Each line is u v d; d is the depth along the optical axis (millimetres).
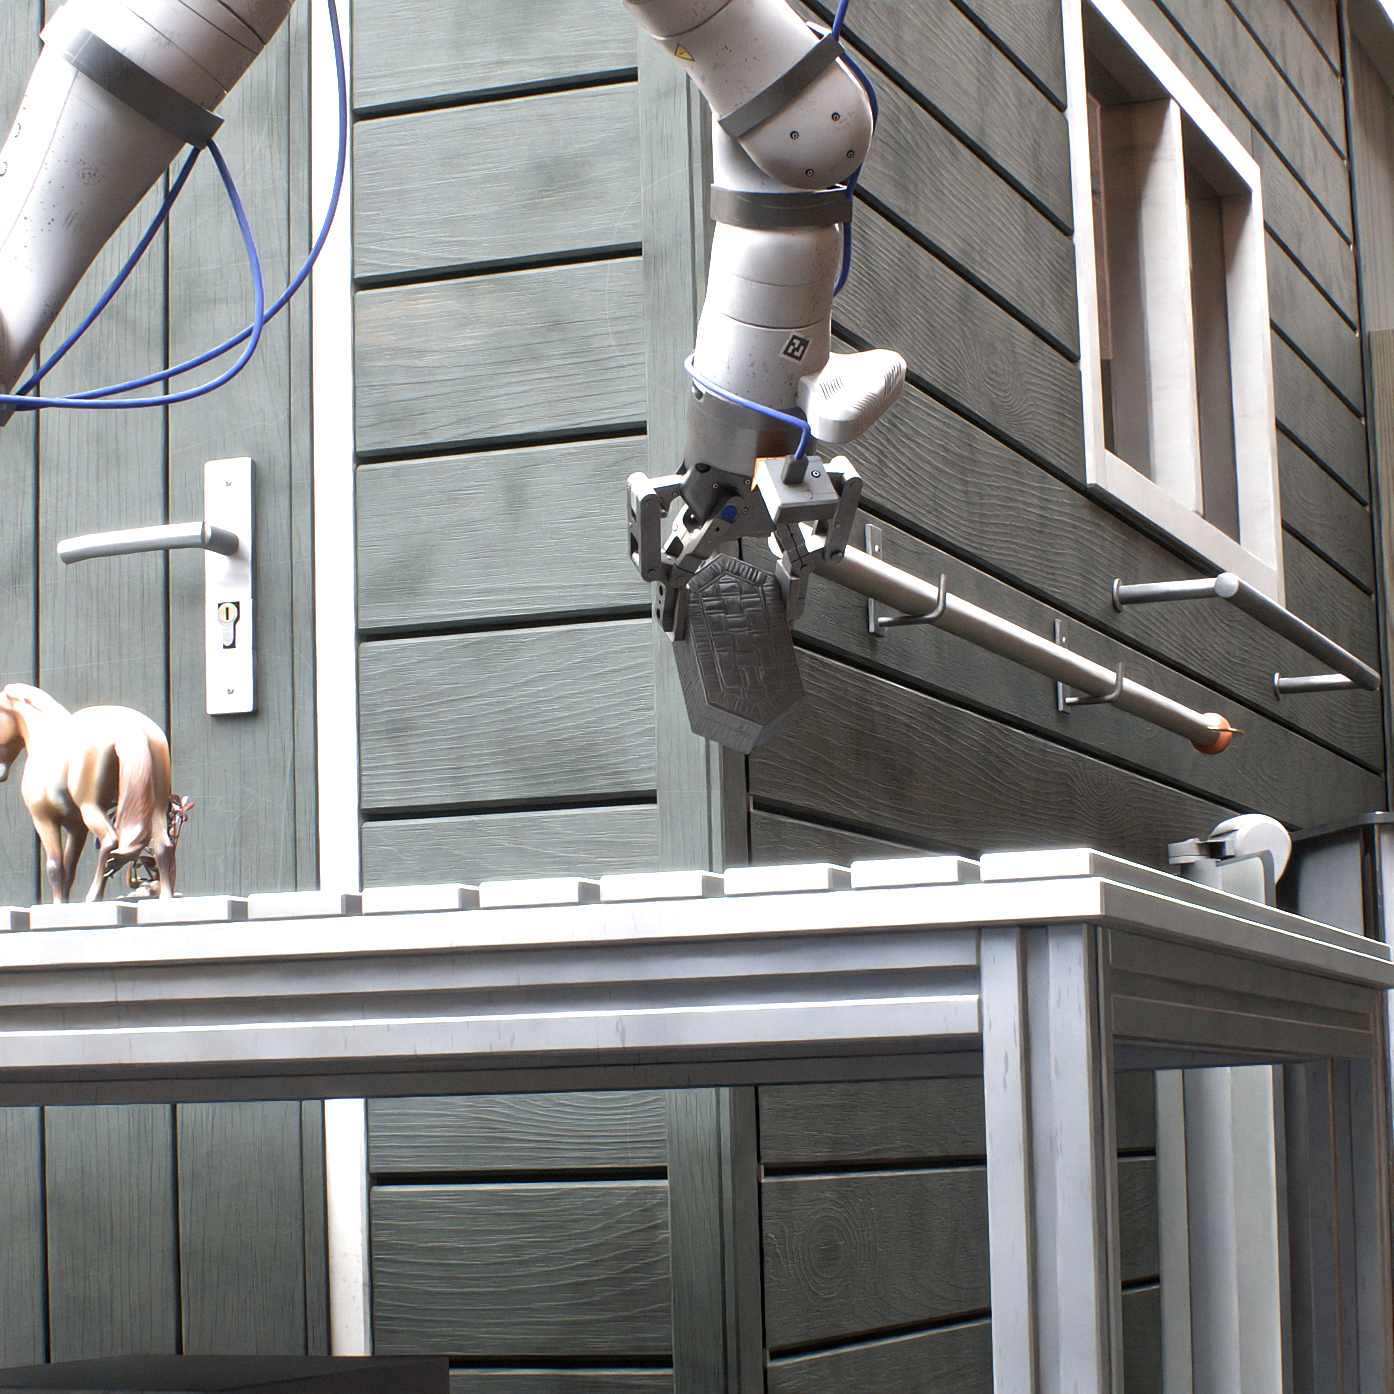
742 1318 2503
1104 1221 1467
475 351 2659
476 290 2664
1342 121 5391
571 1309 2546
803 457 1955
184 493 2721
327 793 2656
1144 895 1523
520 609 2622
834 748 2809
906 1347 2875
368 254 2700
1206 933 1653
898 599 2854
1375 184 5842
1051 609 3478
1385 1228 2234
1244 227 4608
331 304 2702
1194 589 3697
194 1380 2023
